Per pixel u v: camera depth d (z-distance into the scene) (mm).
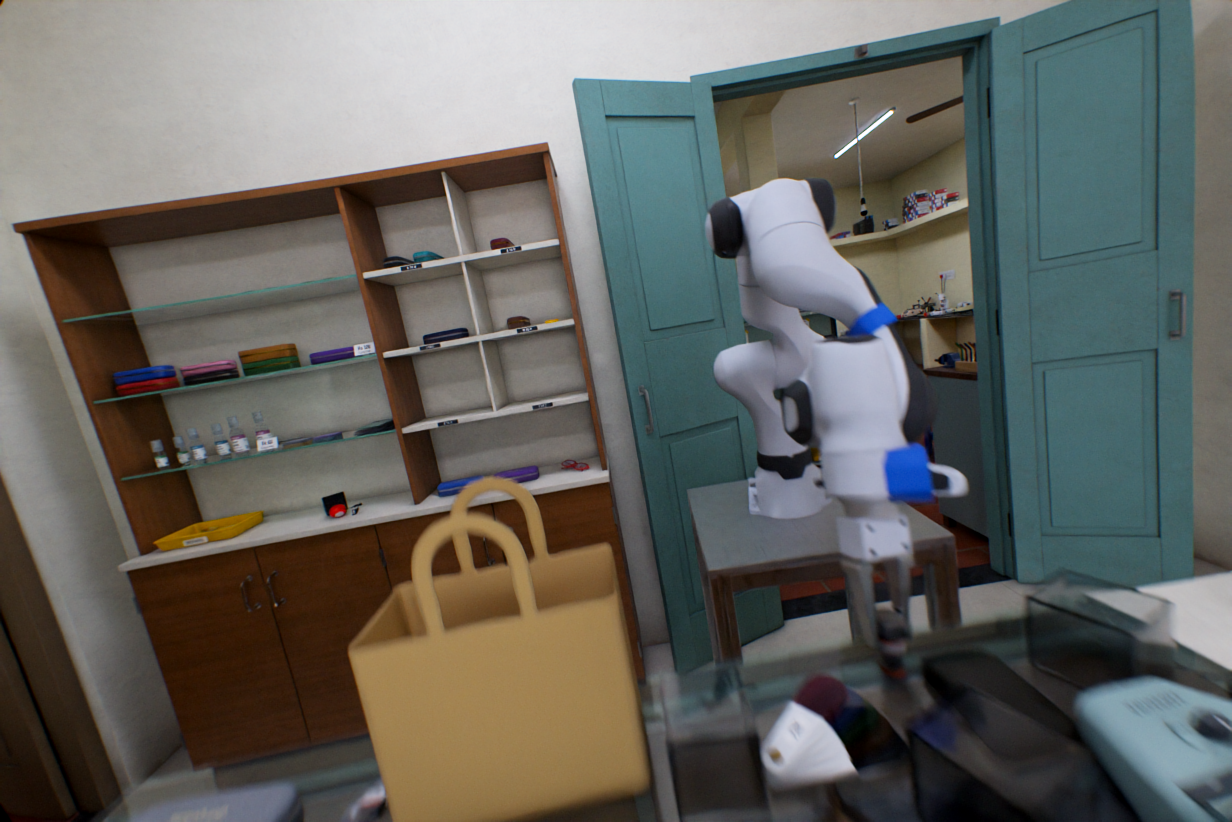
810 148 5462
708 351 1730
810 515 1020
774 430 1014
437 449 1833
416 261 1545
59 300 1509
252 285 1721
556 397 1705
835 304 658
